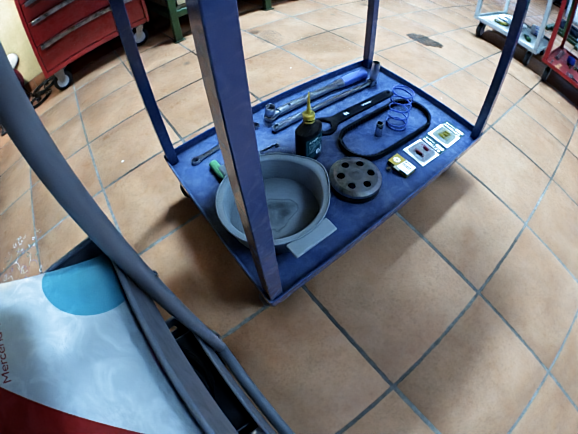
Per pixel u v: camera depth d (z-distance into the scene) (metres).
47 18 0.918
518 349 0.580
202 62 0.188
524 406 0.502
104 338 0.213
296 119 0.789
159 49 1.393
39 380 0.155
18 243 0.777
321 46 1.285
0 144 1.126
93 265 0.265
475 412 0.518
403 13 1.597
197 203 0.644
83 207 0.177
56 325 0.197
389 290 0.684
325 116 0.809
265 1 1.543
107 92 1.202
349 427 0.533
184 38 1.424
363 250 0.740
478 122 0.721
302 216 0.640
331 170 0.673
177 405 0.205
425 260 0.719
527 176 0.859
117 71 1.312
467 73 1.195
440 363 0.588
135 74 0.510
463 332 0.619
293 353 0.619
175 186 0.863
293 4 1.647
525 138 0.964
